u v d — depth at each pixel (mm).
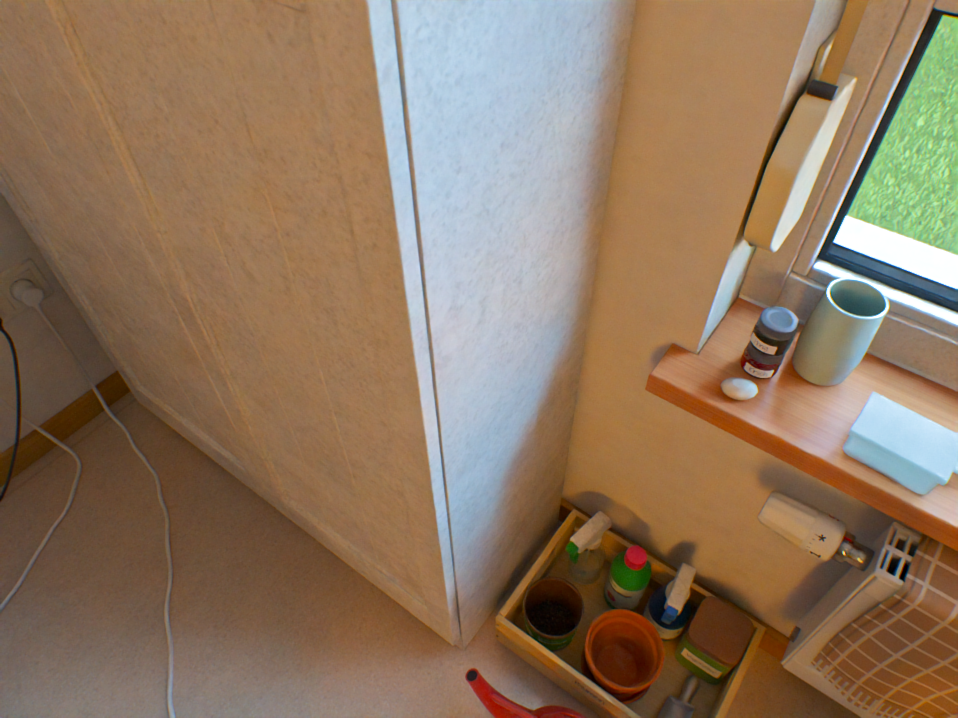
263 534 1244
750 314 837
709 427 865
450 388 609
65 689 1074
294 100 431
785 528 763
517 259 602
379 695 1065
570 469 1142
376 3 337
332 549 1130
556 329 771
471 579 951
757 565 990
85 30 540
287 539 1237
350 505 932
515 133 501
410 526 812
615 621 1046
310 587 1178
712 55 571
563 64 514
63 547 1230
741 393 741
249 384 864
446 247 494
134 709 1054
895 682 778
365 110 382
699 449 905
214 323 798
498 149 492
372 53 351
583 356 930
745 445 846
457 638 1041
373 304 518
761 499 892
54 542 1237
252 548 1226
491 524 910
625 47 588
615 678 1053
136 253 783
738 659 981
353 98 382
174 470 1334
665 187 680
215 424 1113
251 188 538
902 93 634
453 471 707
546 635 1024
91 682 1081
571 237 683
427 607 991
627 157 685
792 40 527
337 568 1200
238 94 466
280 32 398
